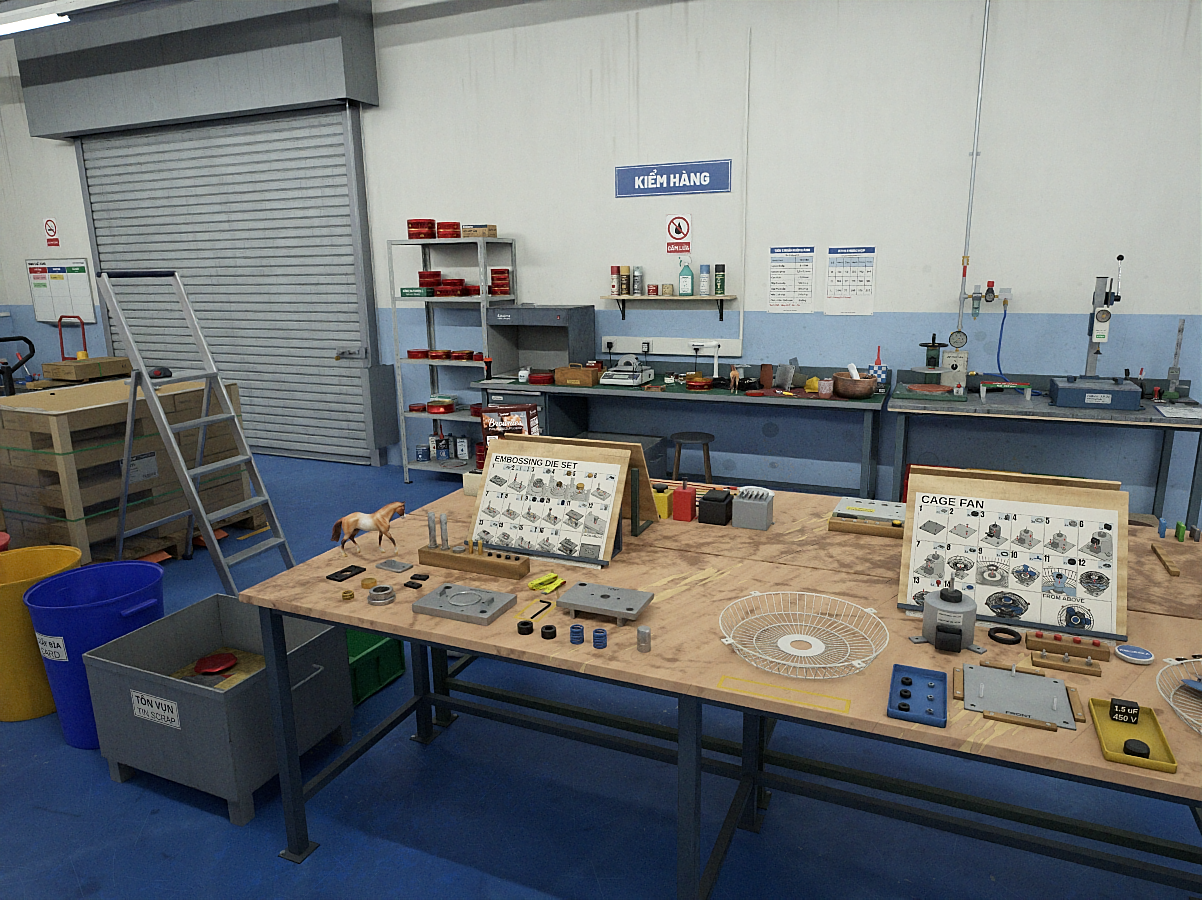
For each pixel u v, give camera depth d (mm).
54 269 7746
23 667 2853
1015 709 1439
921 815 2086
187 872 2157
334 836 2284
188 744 2330
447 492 5749
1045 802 2379
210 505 4723
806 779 2502
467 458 6088
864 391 4297
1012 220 4439
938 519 1878
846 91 4634
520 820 2338
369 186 6097
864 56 4558
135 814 2391
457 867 2159
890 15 4462
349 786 2504
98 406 4046
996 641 1700
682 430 5499
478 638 1756
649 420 5582
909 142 4560
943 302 4669
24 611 2813
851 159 4701
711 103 4952
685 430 5490
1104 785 1317
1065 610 1726
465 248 5877
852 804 2157
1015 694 1489
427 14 5594
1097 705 1445
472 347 6038
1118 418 3799
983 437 4739
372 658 3004
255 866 2174
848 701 1481
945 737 1371
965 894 2040
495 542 2282
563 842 2246
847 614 1845
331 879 2124
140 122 6418
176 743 2353
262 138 6300
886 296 4786
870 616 1833
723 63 4873
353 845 2248
